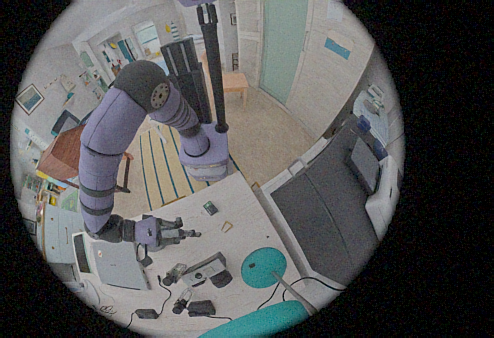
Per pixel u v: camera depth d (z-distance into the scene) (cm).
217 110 57.6
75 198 125.2
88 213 12.2
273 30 87.7
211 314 12.7
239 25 120.0
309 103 102.7
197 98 59.7
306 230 18.8
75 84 139.8
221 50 198.5
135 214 106.4
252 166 117.2
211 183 114.8
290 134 128.7
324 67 62.5
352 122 19.7
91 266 21.7
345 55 35.6
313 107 99.5
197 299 18.1
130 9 152.6
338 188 13.5
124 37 250.1
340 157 16.4
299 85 104.0
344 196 12.2
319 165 17.1
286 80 121.0
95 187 12.4
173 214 36.8
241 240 29.0
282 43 91.0
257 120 149.1
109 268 22.0
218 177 97.4
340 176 14.5
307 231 18.4
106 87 348.4
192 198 39.2
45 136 69.4
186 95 58.0
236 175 41.2
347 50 31.1
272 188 36.0
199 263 24.9
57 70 84.1
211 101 150.5
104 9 80.2
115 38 374.8
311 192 15.8
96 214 13.1
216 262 21.2
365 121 15.0
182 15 237.2
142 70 12.5
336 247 8.8
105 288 16.0
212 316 13.0
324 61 58.8
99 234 14.5
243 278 20.3
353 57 29.6
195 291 20.2
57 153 42.0
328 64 56.7
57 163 44.5
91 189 12.1
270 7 64.8
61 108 107.3
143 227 19.9
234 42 188.1
